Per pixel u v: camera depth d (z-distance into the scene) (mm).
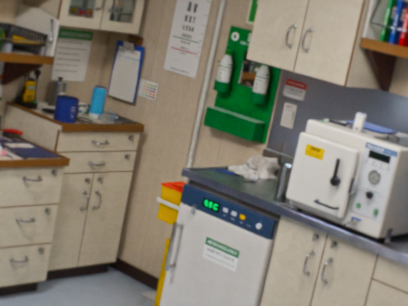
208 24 5038
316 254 3891
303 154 3887
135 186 5409
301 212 3992
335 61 4140
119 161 5197
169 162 5233
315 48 4208
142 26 5361
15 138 4944
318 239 3884
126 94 5394
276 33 4349
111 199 5232
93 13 4984
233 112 4894
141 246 5383
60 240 5020
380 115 4355
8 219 4552
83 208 5061
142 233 5376
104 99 5185
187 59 5131
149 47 5326
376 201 3709
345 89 4478
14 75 4947
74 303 4851
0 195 4473
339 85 4500
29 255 4722
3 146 4675
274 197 4072
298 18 4267
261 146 4814
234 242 4148
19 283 4722
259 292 4082
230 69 4866
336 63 4137
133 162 5284
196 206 4286
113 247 5354
